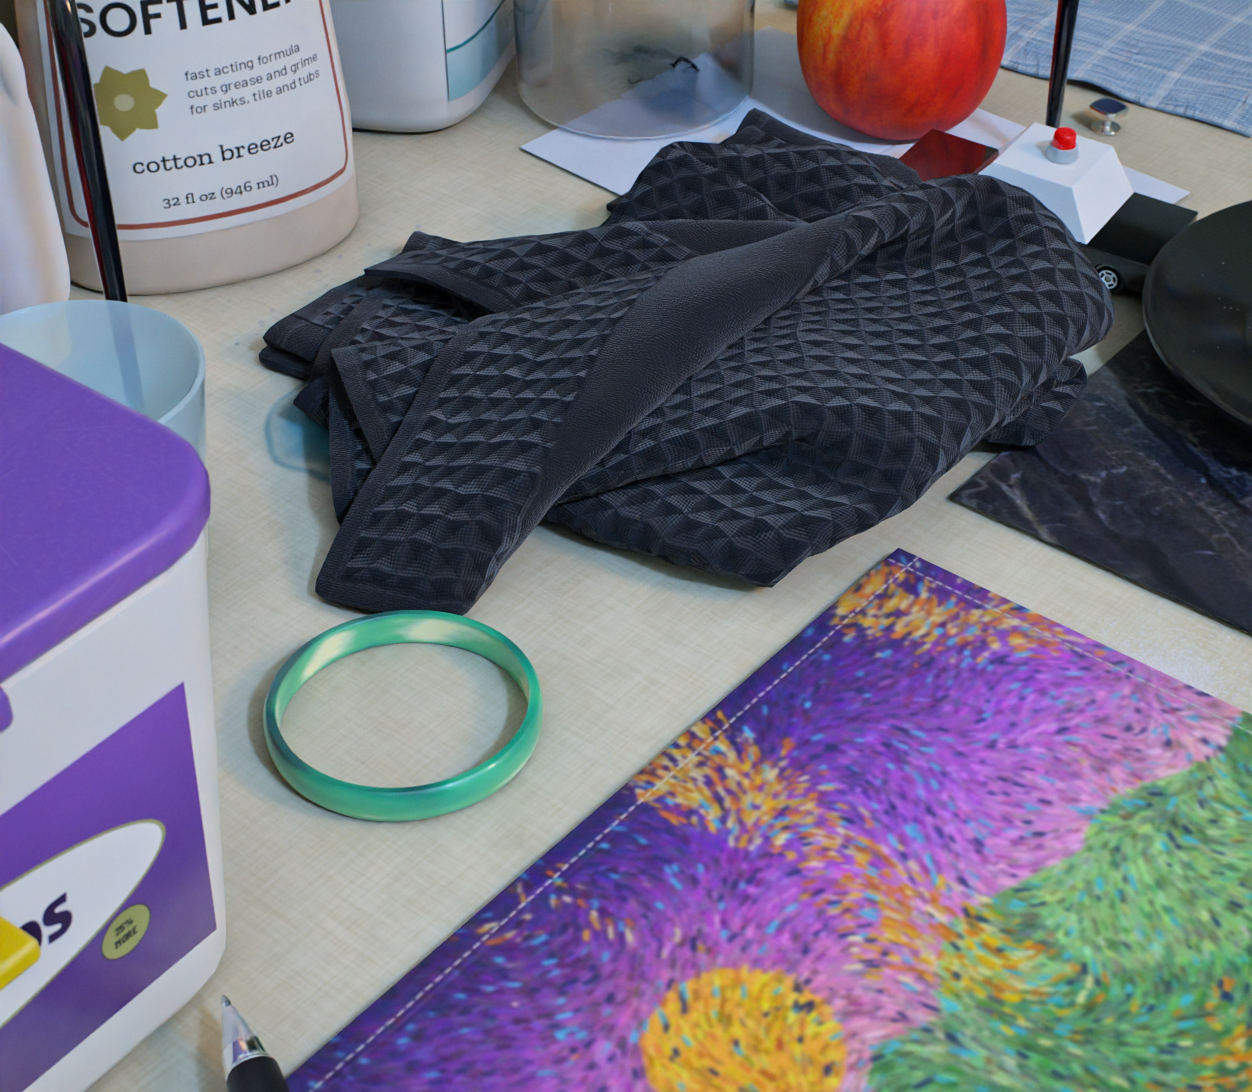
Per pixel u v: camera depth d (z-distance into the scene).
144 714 0.376
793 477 0.541
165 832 0.398
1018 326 0.559
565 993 0.436
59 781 0.365
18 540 0.355
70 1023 0.400
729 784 0.482
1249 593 0.535
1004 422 0.565
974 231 0.592
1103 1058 0.424
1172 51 0.769
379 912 0.457
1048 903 0.455
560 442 0.533
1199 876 0.461
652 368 0.542
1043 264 0.574
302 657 0.508
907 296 0.582
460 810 0.480
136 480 0.367
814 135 0.720
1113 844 0.468
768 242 0.570
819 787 0.481
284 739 0.498
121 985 0.408
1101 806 0.477
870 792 0.480
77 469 0.370
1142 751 0.490
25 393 0.387
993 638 0.520
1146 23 0.787
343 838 0.474
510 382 0.555
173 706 0.382
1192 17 0.789
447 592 0.525
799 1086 0.419
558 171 0.704
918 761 0.488
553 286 0.611
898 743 0.492
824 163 0.640
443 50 0.701
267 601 0.536
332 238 0.661
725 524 0.532
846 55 0.686
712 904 0.455
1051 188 0.637
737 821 0.473
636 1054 0.425
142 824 0.390
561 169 0.705
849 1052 0.425
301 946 0.450
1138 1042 0.427
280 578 0.543
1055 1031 0.429
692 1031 0.429
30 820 0.363
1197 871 0.462
